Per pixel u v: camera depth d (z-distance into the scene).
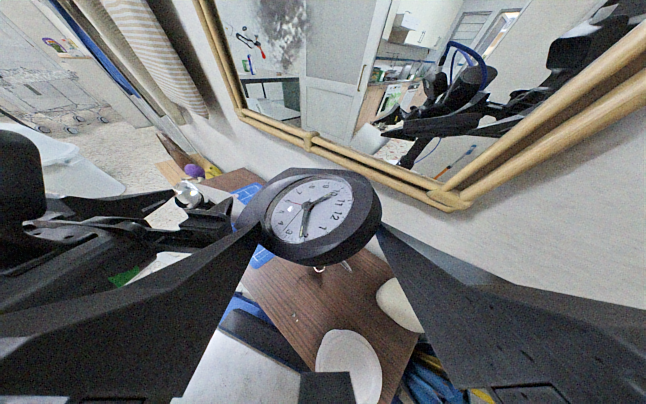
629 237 0.131
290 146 0.374
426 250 0.064
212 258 0.058
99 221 0.095
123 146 2.163
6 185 0.055
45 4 1.464
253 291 0.349
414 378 0.449
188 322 0.050
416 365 0.484
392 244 0.080
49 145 1.076
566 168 0.129
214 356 0.318
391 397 0.252
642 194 0.114
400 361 0.282
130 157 1.977
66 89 2.862
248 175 0.660
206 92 0.479
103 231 0.092
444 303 0.053
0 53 2.327
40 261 0.070
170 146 1.052
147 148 2.162
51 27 2.438
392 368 0.275
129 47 0.536
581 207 0.137
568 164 0.127
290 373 0.307
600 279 0.162
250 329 0.675
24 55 2.443
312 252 0.074
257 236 0.092
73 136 2.283
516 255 0.201
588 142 0.114
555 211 0.150
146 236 0.118
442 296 0.054
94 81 2.057
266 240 0.095
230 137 0.606
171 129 1.877
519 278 0.218
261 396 0.285
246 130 0.473
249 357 0.320
